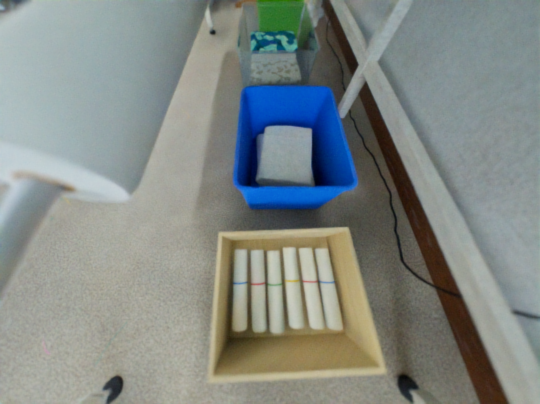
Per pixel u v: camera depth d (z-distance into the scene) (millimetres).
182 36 324
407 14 503
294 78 689
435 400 287
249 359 288
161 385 337
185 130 648
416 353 362
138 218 491
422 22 456
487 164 324
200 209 505
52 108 136
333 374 252
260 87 447
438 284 407
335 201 519
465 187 360
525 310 276
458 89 372
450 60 388
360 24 748
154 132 253
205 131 646
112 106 179
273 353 303
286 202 424
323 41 957
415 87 478
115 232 473
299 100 484
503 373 193
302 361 277
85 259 441
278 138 472
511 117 292
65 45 154
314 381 342
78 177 165
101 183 181
